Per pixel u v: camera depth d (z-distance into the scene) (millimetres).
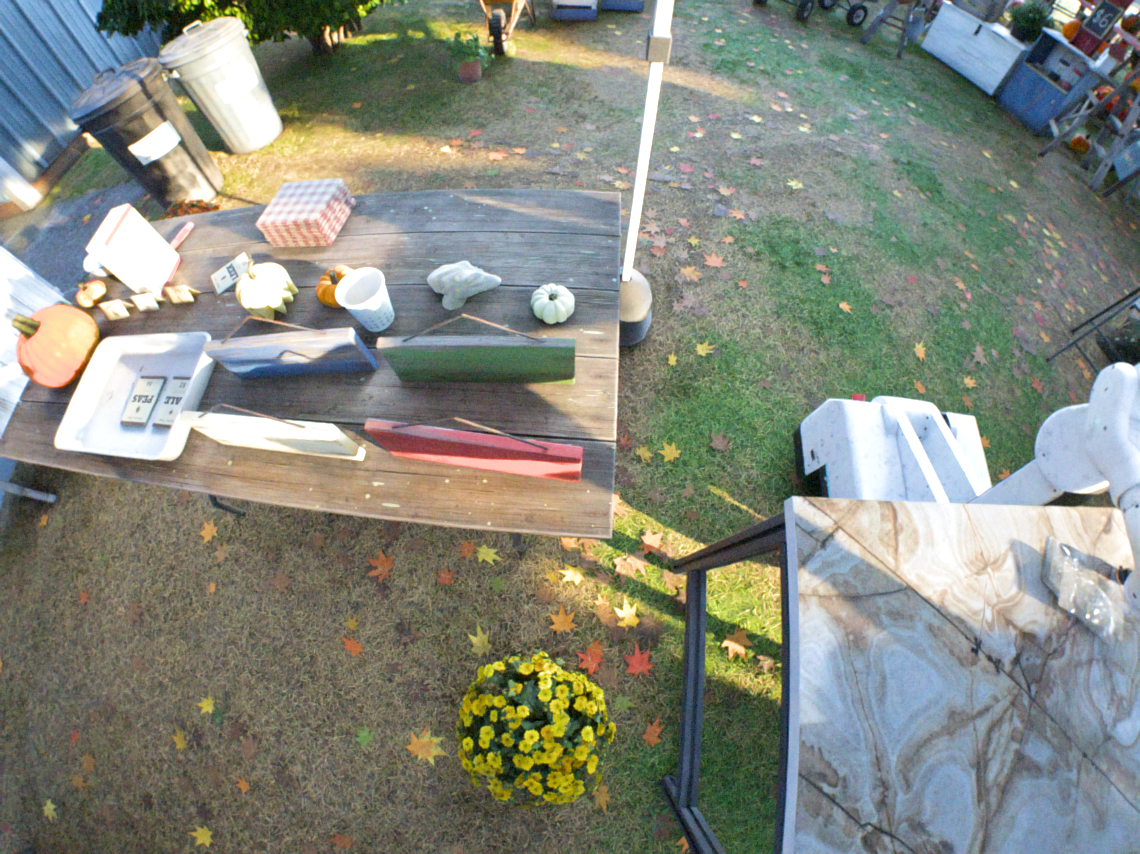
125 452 649
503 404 680
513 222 846
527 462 570
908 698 443
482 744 798
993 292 1781
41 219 2296
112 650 1144
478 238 829
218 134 2149
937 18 2890
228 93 1913
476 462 607
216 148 2379
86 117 1326
